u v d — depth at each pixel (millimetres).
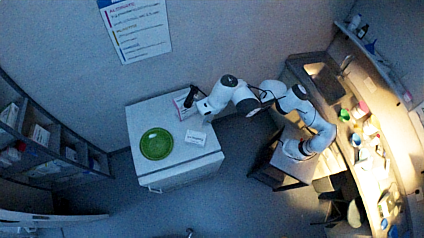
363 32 849
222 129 2013
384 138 1018
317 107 1205
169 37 808
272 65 1398
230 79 634
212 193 1666
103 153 1583
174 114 1107
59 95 755
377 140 988
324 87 1502
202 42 929
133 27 666
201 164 972
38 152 784
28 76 517
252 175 1611
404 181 789
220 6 742
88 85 826
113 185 1599
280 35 1078
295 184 1253
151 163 946
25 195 866
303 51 1351
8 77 410
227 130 2011
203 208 1586
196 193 1655
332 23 1082
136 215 1482
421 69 523
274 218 1558
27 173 868
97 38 620
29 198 909
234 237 1455
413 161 702
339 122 1114
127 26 646
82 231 1275
